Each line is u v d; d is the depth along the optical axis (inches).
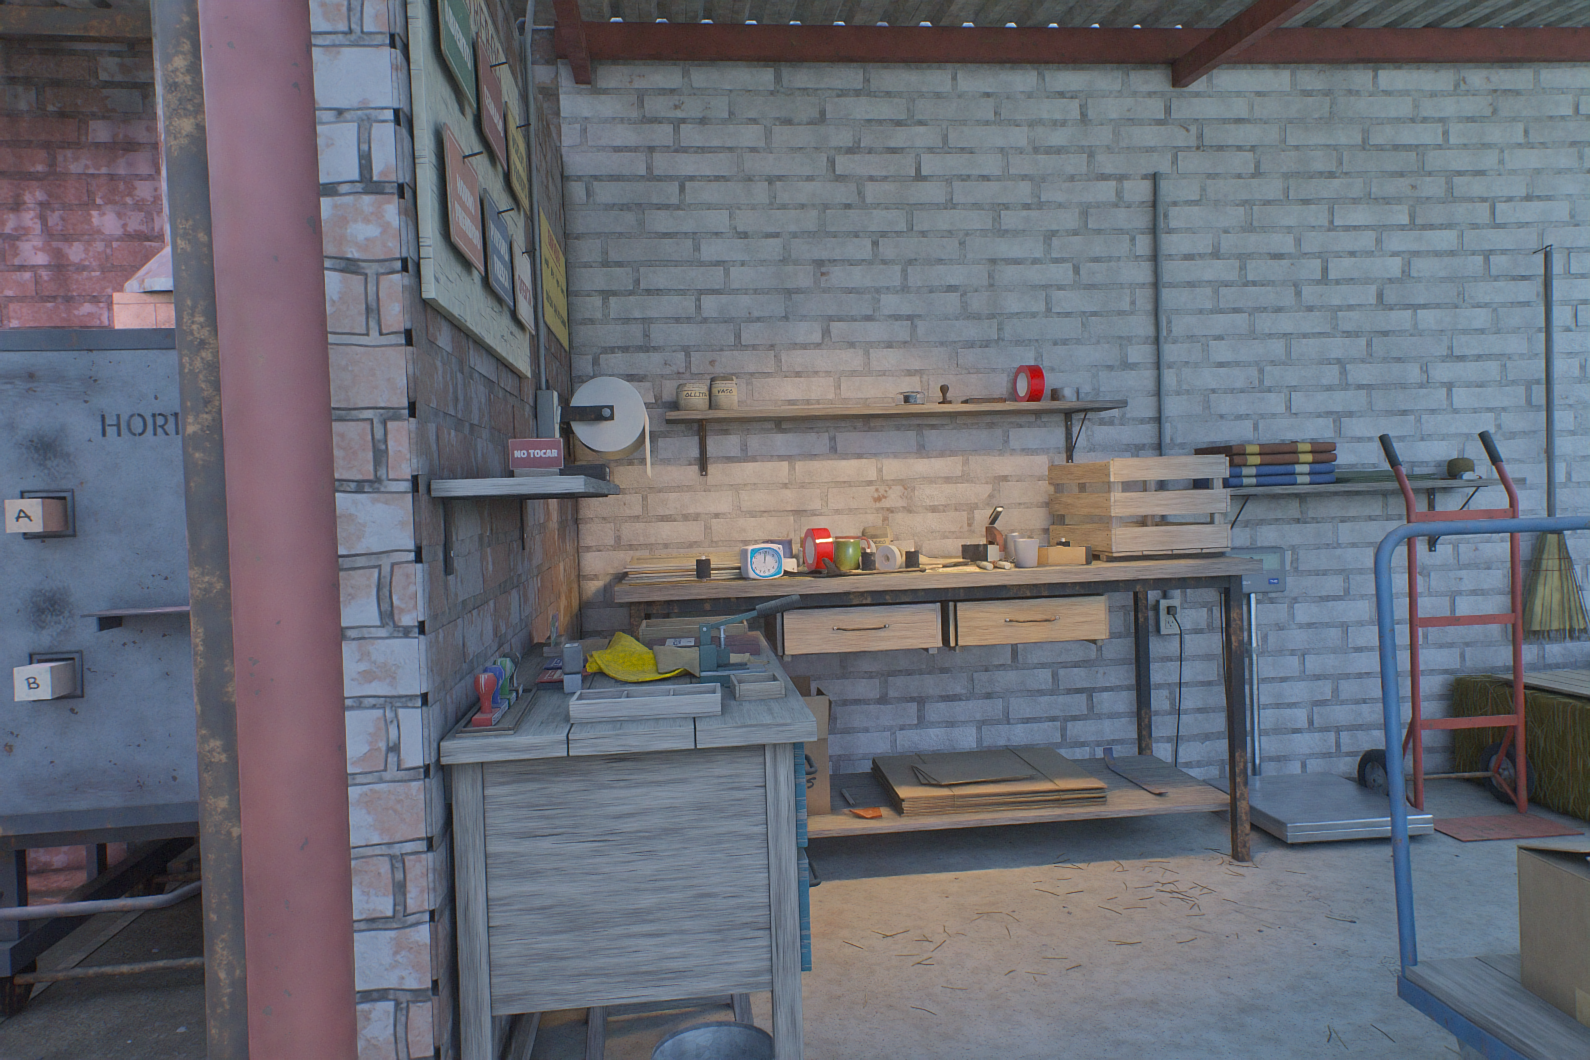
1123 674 150.07
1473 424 155.08
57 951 110.38
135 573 86.83
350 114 54.37
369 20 54.38
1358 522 153.53
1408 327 153.65
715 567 118.77
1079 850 128.36
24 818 86.18
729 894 59.52
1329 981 93.59
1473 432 155.15
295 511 25.66
